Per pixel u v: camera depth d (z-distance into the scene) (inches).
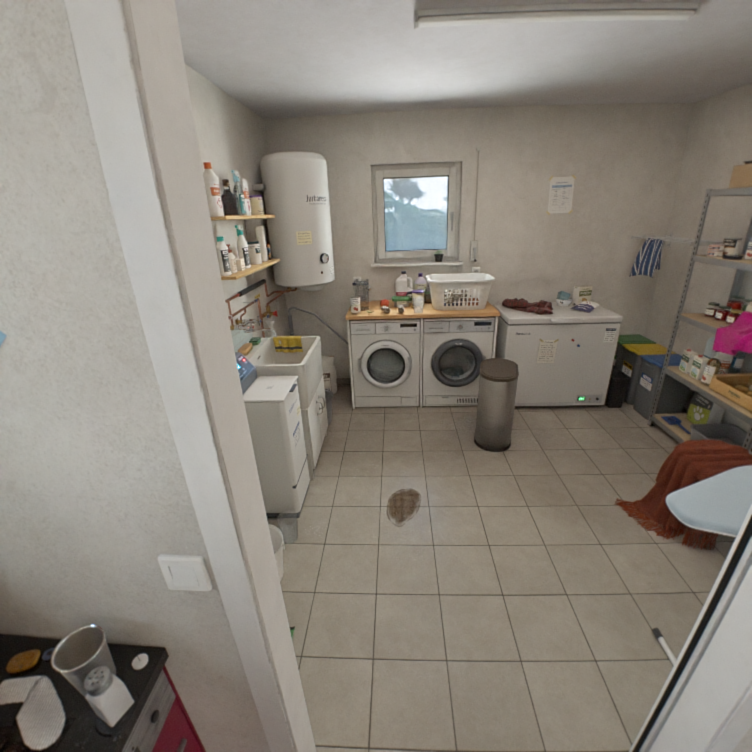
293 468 85.73
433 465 108.34
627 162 125.60
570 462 106.68
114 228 17.20
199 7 56.42
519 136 124.56
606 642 61.28
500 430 110.27
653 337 142.84
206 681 31.13
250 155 114.10
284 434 81.60
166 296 18.04
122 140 15.50
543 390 132.33
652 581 71.04
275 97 103.49
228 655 29.44
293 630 65.80
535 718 52.21
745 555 29.15
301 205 115.39
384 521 89.26
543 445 114.99
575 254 138.08
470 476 103.14
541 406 137.66
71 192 16.67
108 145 15.60
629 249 136.33
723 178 108.13
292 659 34.37
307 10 59.45
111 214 16.97
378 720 53.01
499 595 70.52
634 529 83.14
